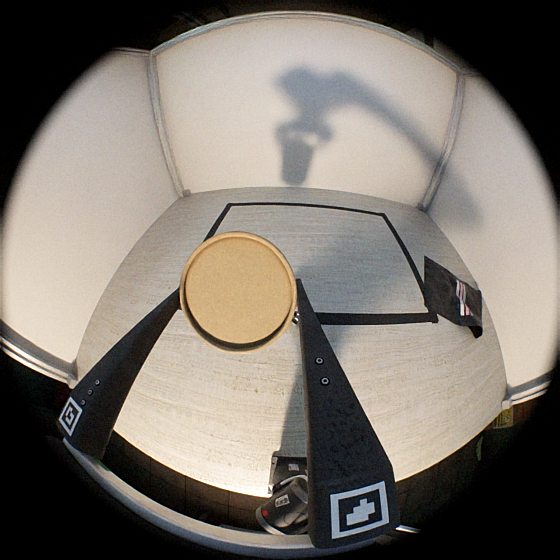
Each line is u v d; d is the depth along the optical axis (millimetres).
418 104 306
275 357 322
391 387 260
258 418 243
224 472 160
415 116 368
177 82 309
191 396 260
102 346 293
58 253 198
